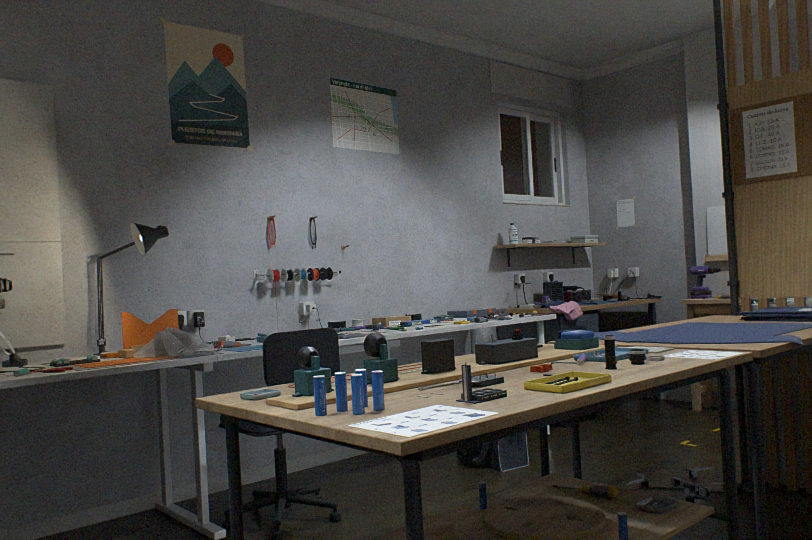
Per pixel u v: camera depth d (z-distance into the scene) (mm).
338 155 4053
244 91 3669
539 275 5224
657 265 5248
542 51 5098
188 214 3438
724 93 3151
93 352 3118
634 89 5342
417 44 4506
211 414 3471
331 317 3970
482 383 1480
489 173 4907
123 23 3270
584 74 5638
